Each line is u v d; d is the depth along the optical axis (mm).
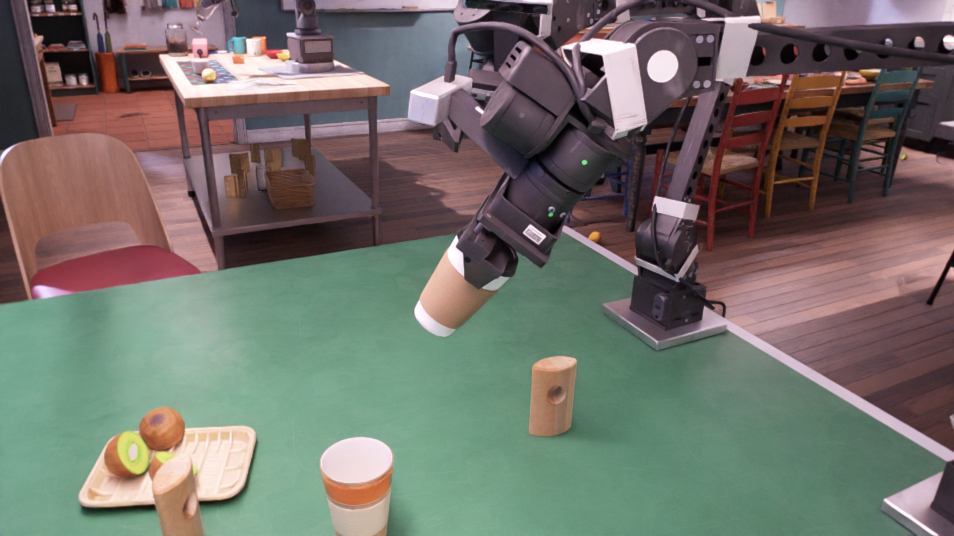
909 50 544
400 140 5916
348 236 3858
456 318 666
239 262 3499
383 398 1049
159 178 4774
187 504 751
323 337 1212
